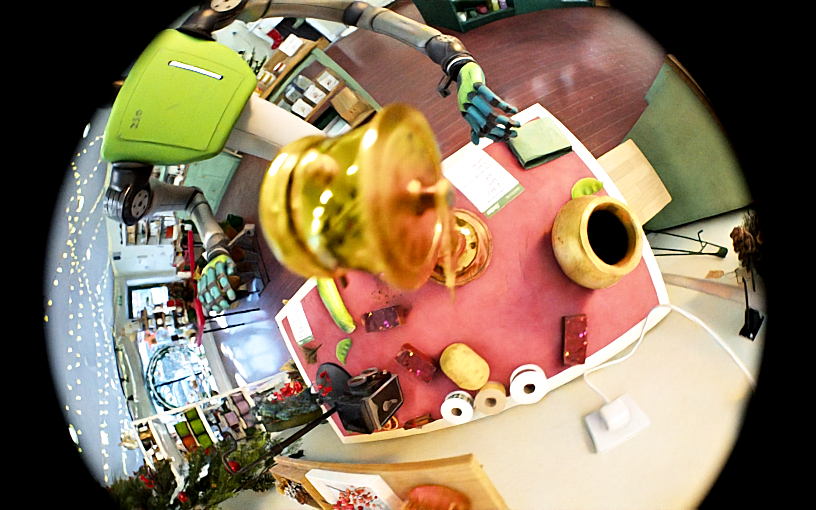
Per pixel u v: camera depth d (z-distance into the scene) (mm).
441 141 1048
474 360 341
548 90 686
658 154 267
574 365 280
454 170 367
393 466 209
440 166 143
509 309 357
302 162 69
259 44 859
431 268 154
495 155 328
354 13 167
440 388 431
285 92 1471
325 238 102
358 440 569
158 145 130
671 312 207
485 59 787
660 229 476
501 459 263
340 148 82
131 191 129
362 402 350
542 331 333
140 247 1972
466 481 159
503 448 287
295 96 886
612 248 241
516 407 385
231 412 861
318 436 851
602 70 404
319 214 93
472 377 326
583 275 234
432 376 406
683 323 158
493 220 351
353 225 89
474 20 609
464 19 616
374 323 450
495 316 369
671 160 218
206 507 204
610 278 212
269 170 94
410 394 465
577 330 282
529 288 337
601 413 183
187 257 1479
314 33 1091
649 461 72
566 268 252
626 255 181
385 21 179
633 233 164
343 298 517
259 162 1933
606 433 159
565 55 502
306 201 93
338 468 250
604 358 278
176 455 580
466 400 388
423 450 413
